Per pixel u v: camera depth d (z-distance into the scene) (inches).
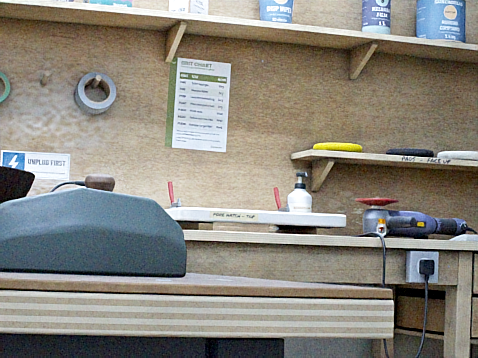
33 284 18.95
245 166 133.06
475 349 142.27
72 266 24.43
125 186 128.44
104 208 25.02
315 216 113.85
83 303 19.16
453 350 117.81
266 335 20.16
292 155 134.21
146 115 129.66
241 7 134.02
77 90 125.27
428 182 140.49
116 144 128.38
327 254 113.39
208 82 132.19
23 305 18.84
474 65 143.55
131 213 25.29
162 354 21.15
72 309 19.10
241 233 109.23
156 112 130.05
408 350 139.29
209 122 131.96
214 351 21.54
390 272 115.47
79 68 127.51
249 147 133.35
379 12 133.01
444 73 142.09
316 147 131.85
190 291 19.80
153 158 129.64
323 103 136.62
